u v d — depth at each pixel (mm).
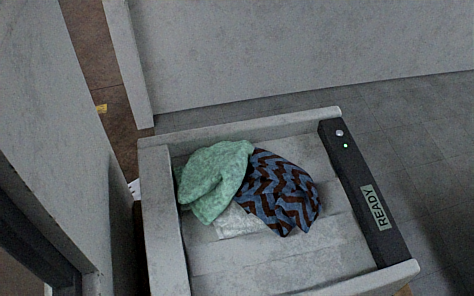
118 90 2378
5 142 317
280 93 2335
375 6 1951
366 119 2203
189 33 1846
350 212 694
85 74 2498
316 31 2013
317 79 2310
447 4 2025
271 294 602
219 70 2082
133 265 820
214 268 624
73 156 538
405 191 1863
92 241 549
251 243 656
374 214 655
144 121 2112
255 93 2286
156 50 1877
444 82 2456
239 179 667
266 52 2057
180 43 1880
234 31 1900
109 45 2723
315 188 687
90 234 547
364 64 2295
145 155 739
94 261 534
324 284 611
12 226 350
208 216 673
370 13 1984
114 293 600
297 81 2286
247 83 2207
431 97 2346
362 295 578
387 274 571
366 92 2363
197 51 1946
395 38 2172
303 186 669
